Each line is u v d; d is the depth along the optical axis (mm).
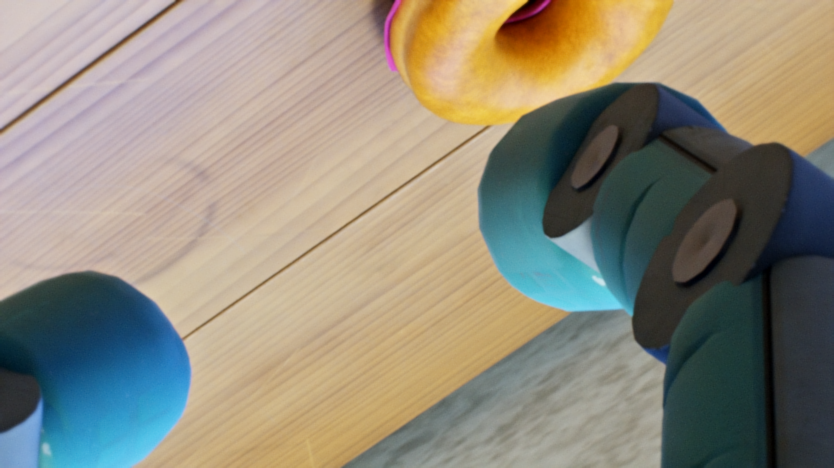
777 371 167
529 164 241
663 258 195
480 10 678
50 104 691
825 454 158
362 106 761
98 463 256
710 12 805
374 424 950
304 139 762
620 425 940
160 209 760
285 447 933
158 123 721
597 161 227
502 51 719
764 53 842
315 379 897
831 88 885
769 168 187
